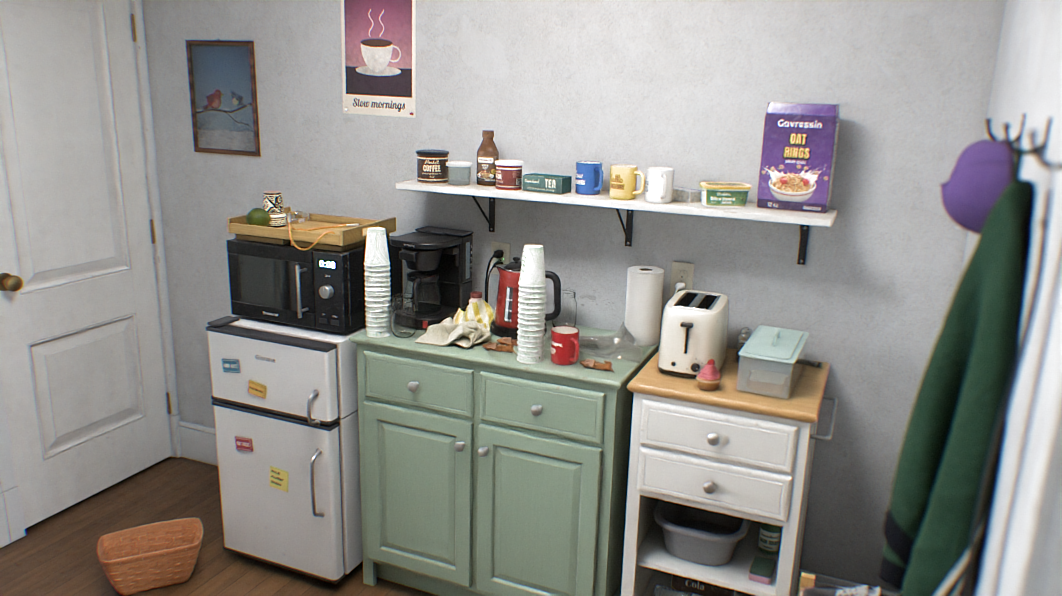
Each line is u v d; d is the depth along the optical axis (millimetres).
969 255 2089
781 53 2287
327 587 2723
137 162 3246
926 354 2315
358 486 2728
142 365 3395
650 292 2461
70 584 2700
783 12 2261
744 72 2337
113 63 3091
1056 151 1197
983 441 1295
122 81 3137
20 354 2895
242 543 2811
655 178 2316
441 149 2780
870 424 2420
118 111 3137
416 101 2777
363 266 2611
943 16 2113
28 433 2961
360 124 2886
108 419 3283
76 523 3064
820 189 2222
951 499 1329
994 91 2035
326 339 2547
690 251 2518
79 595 2644
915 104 2184
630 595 2356
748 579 2277
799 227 2374
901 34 2160
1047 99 1322
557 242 2688
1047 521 930
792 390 2169
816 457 2507
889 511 1503
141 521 3091
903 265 2286
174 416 3559
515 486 2398
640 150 2508
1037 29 1514
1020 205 1306
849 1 2191
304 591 2699
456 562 2547
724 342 2315
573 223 2650
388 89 2808
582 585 2380
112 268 3214
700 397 2117
